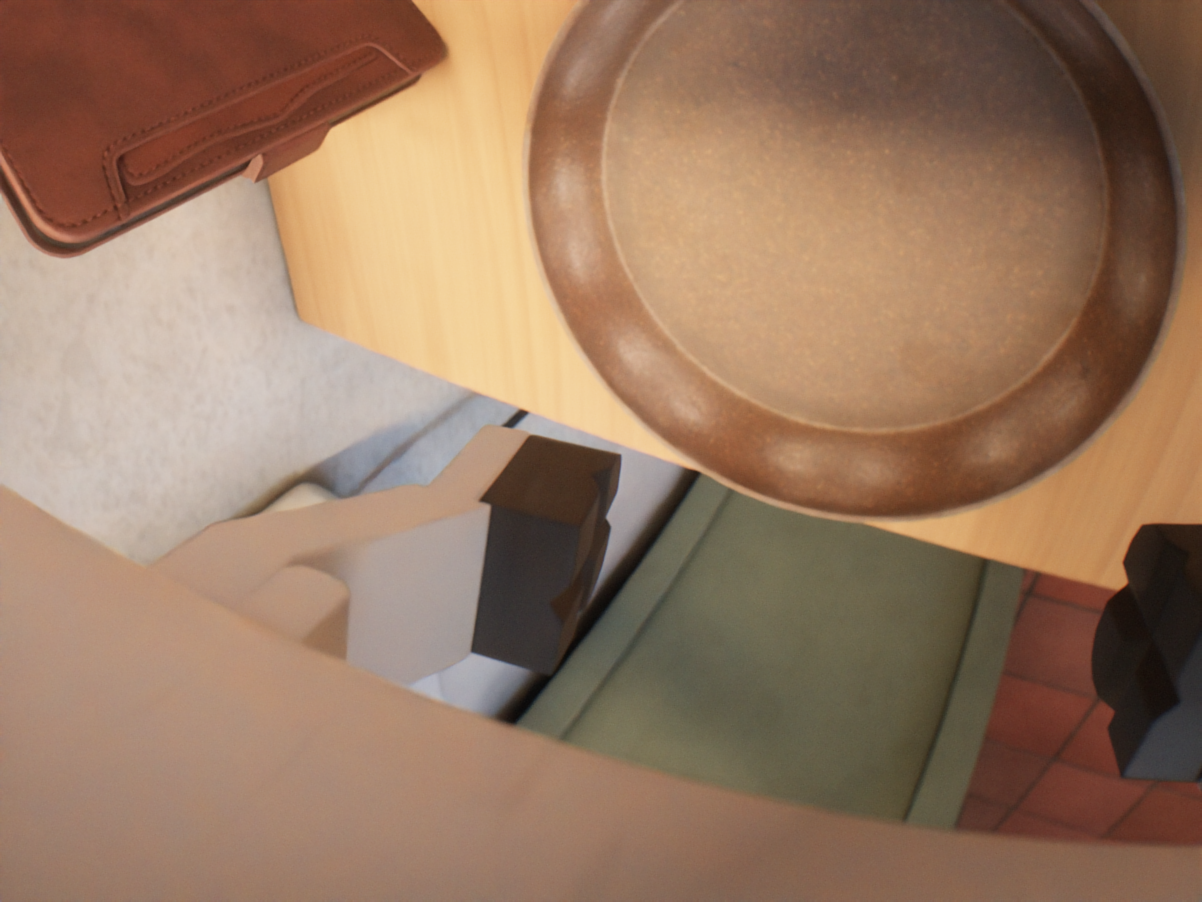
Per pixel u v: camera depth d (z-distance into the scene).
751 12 0.184
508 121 0.265
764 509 0.791
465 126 0.280
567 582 0.059
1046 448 0.131
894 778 0.434
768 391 0.209
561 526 0.059
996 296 0.150
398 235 0.327
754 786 0.487
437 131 0.291
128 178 0.200
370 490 0.468
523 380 0.299
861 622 0.600
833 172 0.179
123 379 0.346
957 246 0.156
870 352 0.181
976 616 0.533
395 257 0.333
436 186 0.301
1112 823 0.577
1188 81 0.107
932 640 0.542
